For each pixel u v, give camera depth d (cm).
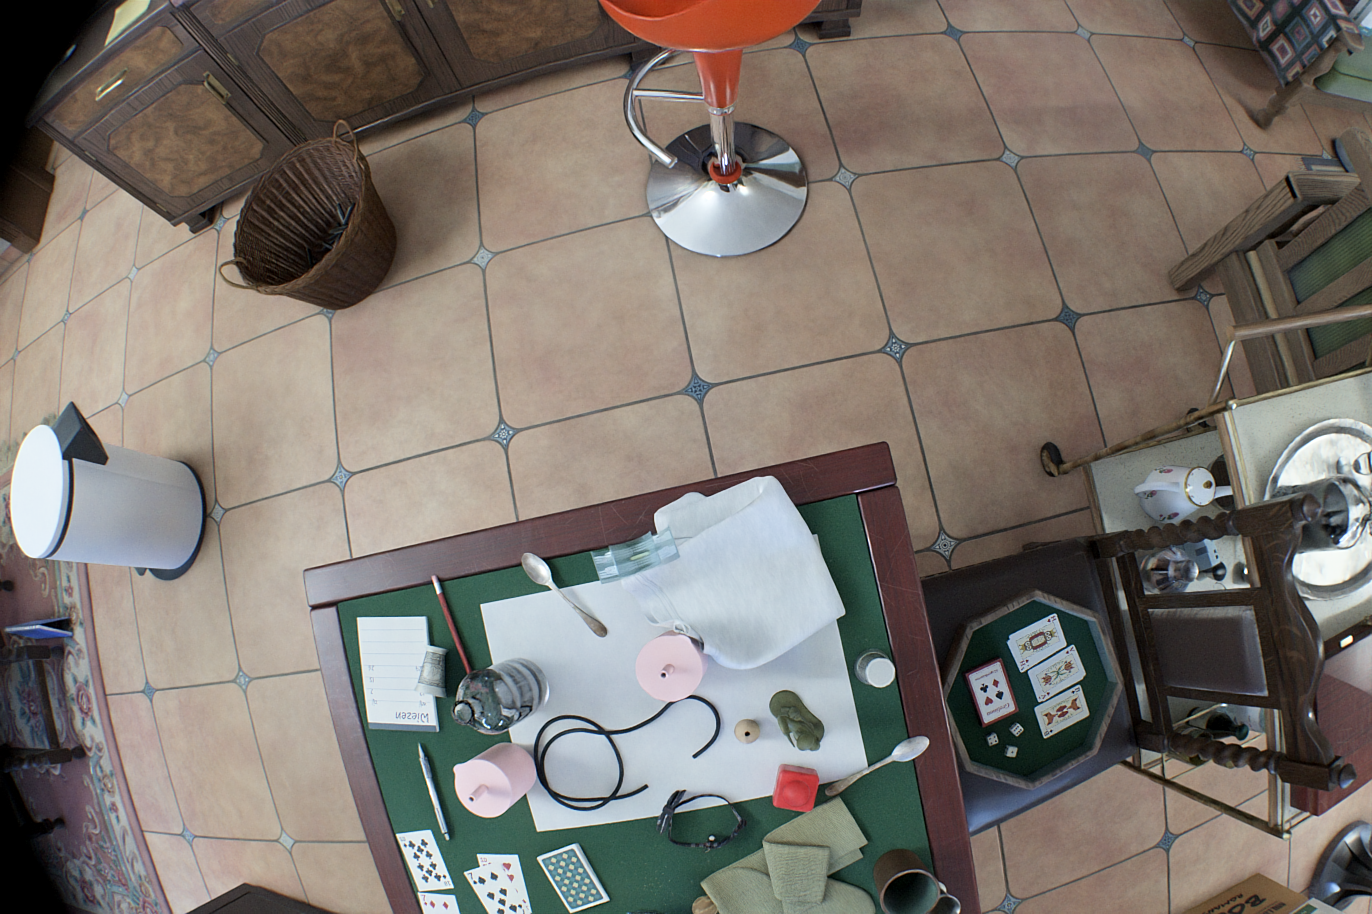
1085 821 154.4
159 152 129.8
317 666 157.9
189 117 124.8
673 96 135.5
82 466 111.9
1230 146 178.7
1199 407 167.6
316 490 163.5
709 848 83.9
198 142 135.4
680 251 171.3
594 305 169.5
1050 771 107.1
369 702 86.2
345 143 143.1
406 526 162.6
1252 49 185.6
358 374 167.3
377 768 85.7
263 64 122.4
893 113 177.0
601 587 89.2
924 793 86.1
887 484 91.1
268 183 145.3
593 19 151.8
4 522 159.2
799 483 90.9
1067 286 171.1
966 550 162.8
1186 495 125.3
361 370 167.5
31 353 169.1
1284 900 130.1
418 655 87.1
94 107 99.6
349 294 162.2
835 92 177.7
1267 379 142.7
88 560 120.1
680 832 85.3
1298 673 72.0
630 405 166.6
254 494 163.2
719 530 84.2
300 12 113.0
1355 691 80.2
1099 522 143.6
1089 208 174.2
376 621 87.6
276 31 114.3
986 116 177.4
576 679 87.7
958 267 171.3
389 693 86.4
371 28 128.1
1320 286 123.3
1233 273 145.7
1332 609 89.7
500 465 164.6
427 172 174.6
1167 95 180.5
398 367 167.5
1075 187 174.9
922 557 162.6
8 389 167.4
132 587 159.4
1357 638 82.4
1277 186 118.2
